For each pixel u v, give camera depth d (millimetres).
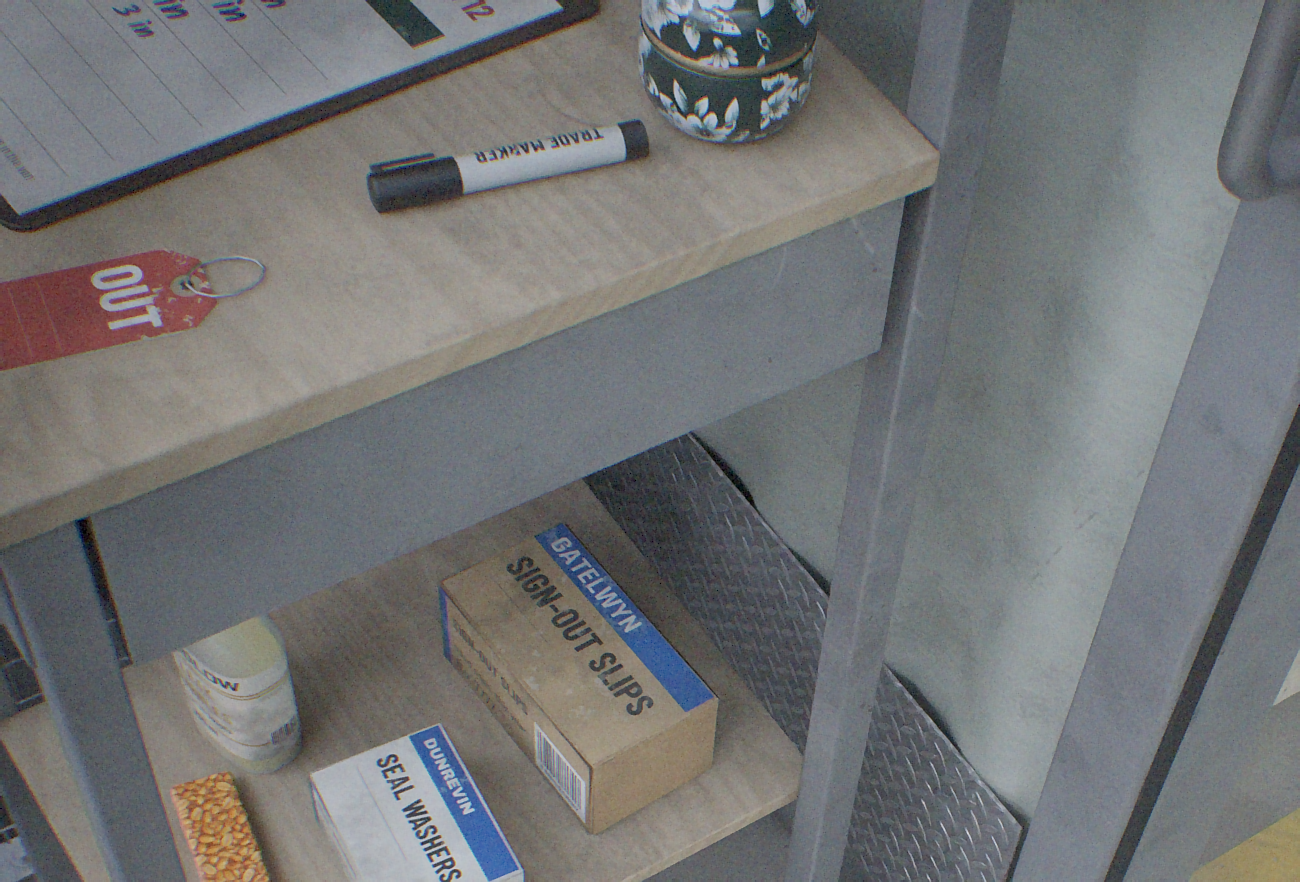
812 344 1076
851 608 1331
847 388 1450
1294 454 1093
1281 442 1078
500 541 1641
